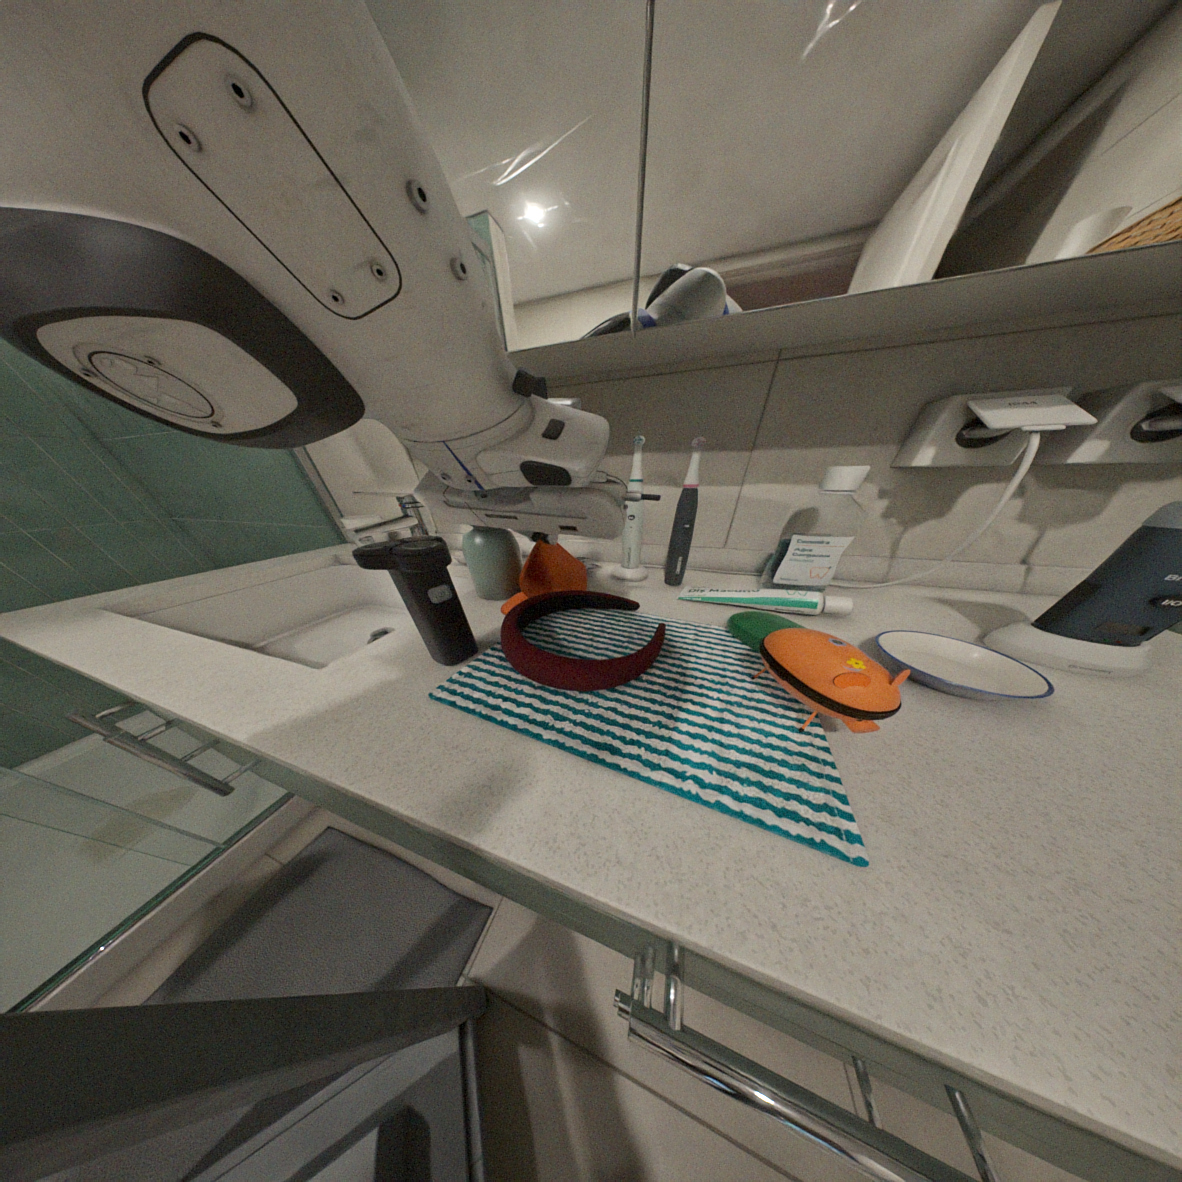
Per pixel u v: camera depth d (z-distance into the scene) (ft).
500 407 0.487
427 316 0.343
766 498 1.338
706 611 1.111
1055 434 0.953
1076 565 1.146
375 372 0.388
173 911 1.819
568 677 0.653
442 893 1.980
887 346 0.973
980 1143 0.560
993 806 0.456
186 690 0.741
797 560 1.169
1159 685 0.699
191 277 0.276
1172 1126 0.234
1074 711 0.630
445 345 0.375
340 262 0.285
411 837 1.129
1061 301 0.777
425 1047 1.243
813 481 1.247
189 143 0.218
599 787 0.494
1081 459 0.897
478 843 0.422
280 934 1.817
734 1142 1.238
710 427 1.248
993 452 0.945
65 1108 0.325
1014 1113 0.565
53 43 0.188
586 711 0.641
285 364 0.346
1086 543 1.100
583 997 1.587
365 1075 1.187
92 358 0.323
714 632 0.947
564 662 0.655
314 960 1.717
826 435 1.147
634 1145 1.235
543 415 0.578
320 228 0.264
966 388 0.970
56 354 0.318
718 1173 1.183
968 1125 0.576
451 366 0.403
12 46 0.191
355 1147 0.941
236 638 1.638
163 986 1.635
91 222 0.252
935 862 0.393
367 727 0.621
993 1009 0.286
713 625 0.991
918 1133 1.248
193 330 0.303
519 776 0.515
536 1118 1.290
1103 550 1.097
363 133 0.238
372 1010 0.789
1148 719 0.607
